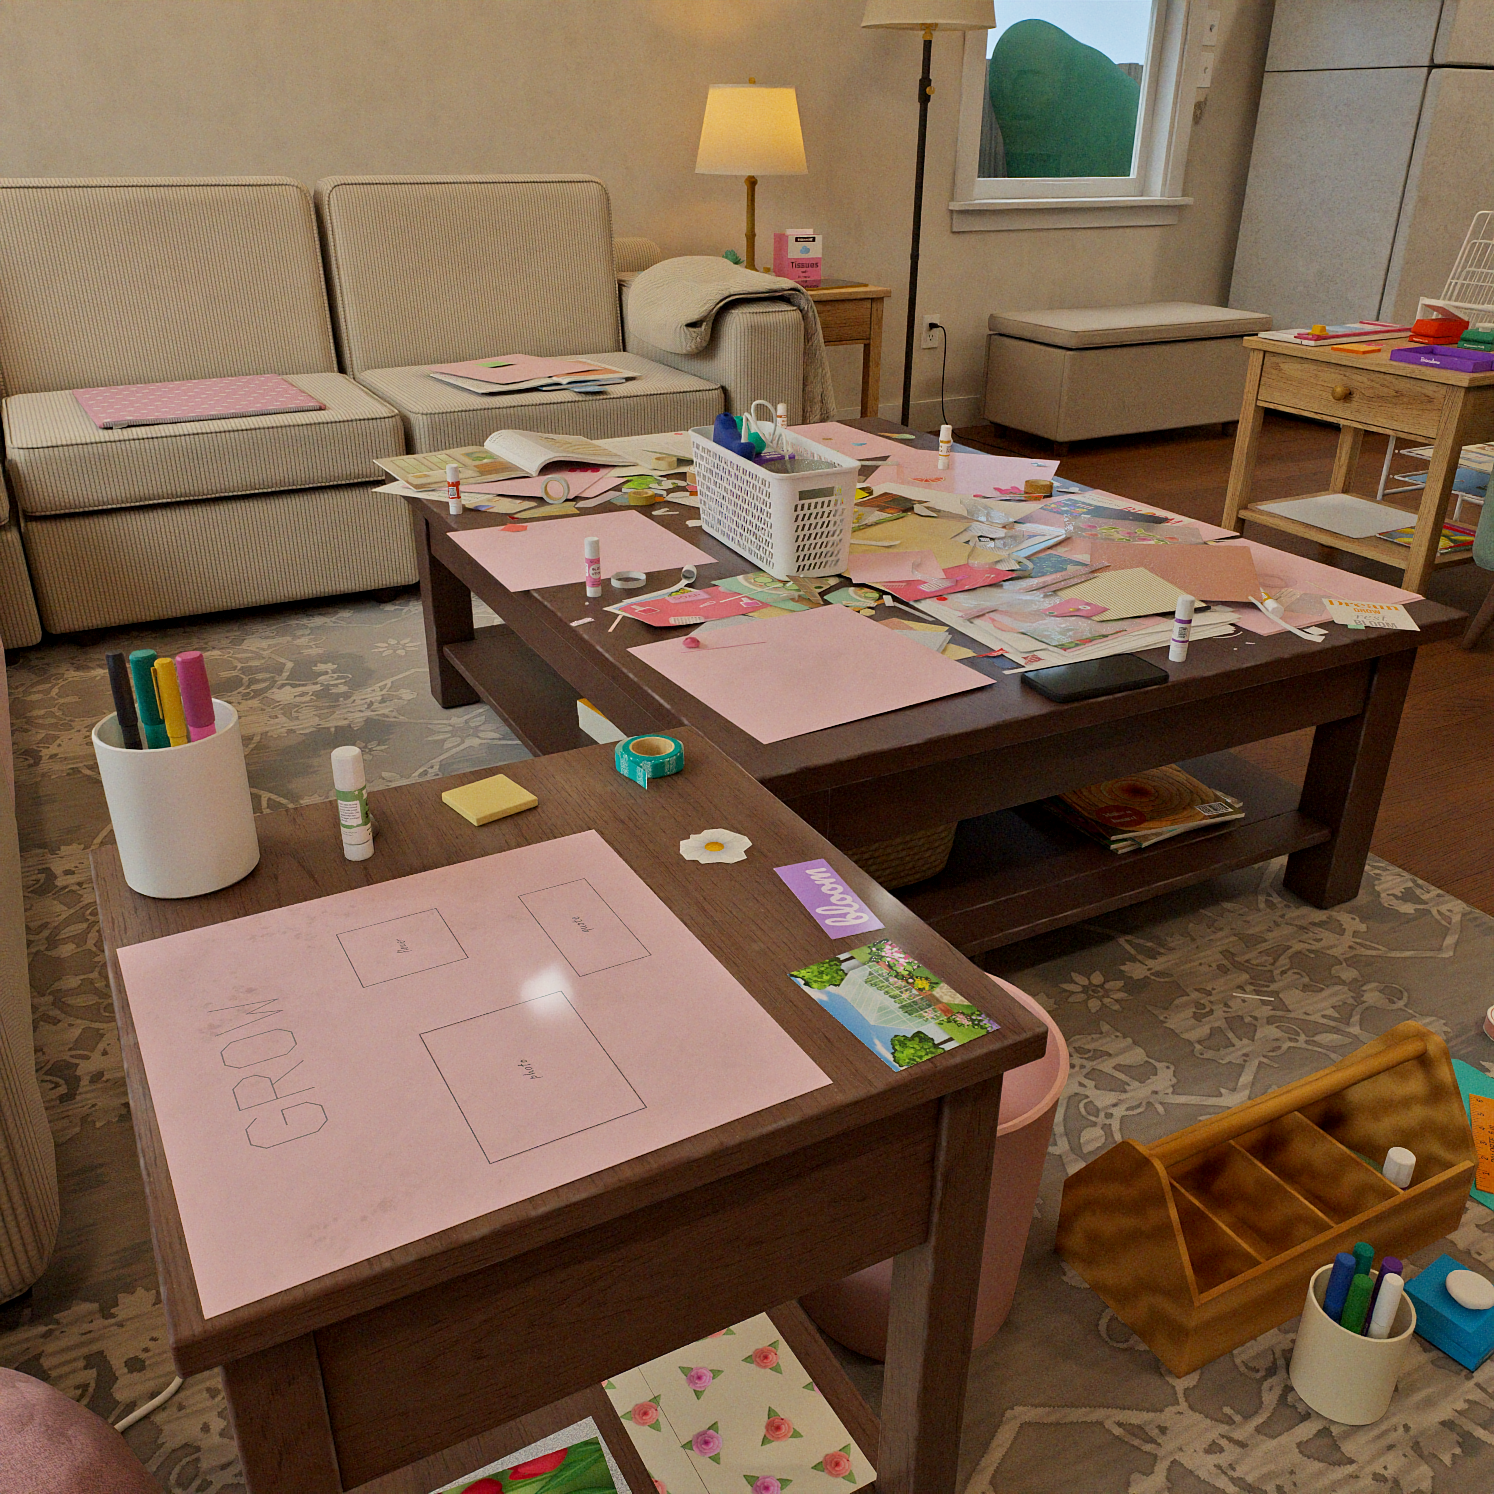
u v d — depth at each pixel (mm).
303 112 3497
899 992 747
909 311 4276
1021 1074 1234
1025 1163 1100
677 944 788
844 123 4226
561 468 2352
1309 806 1856
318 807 941
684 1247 680
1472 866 2010
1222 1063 1569
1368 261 4624
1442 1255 1255
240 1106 655
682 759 999
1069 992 1694
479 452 2427
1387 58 4418
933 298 4631
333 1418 612
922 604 1702
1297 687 1661
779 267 4064
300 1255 570
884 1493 904
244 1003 731
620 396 3047
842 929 805
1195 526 2050
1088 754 1525
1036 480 2250
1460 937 1818
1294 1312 1229
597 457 2363
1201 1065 1565
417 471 2310
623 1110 655
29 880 1917
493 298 3446
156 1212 592
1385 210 4531
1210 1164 1357
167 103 3347
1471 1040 1613
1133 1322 1214
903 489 2224
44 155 3268
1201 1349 1169
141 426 2651
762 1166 685
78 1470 720
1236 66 4862
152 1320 1219
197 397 2874
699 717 1380
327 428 2766
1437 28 4261
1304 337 3043
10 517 2625
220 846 826
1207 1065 1565
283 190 3161
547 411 2974
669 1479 919
